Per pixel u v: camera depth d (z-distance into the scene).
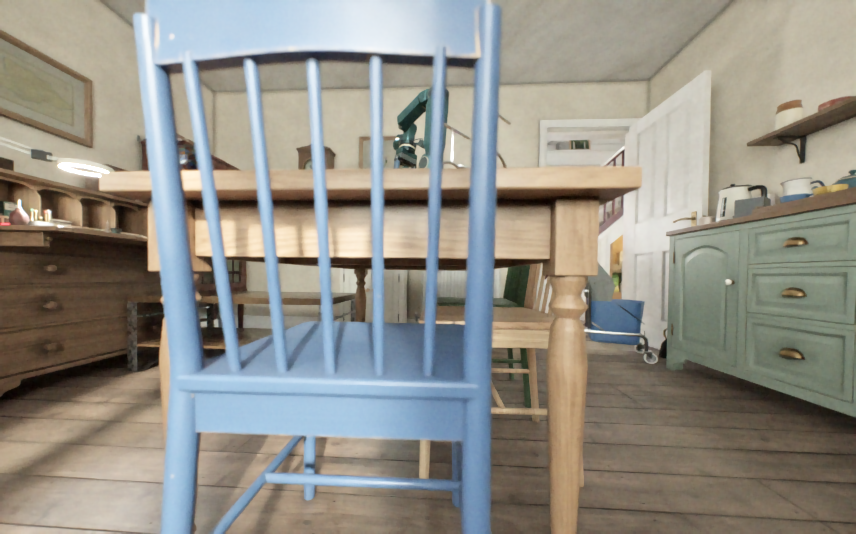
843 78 1.460
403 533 0.686
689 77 2.379
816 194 1.246
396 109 3.003
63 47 1.881
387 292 2.697
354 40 0.304
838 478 0.895
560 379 0.532
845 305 1.104
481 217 0.331
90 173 1.515
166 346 0.572
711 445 1.063
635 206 2.761
